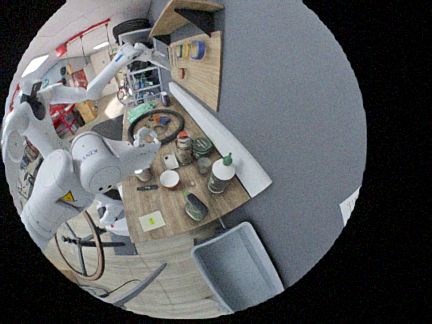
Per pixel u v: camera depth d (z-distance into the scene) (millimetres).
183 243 866
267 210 341
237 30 221
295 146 207
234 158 450
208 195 476
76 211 98
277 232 258
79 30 619
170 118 945
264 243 330
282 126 240
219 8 190
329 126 92
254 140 374
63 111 1957
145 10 1032
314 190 135
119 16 933
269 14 86
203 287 376
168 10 220
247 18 155
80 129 2698
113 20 997
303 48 79
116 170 147
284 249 175
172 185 484
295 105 178
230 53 315
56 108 2007
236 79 354
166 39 761
